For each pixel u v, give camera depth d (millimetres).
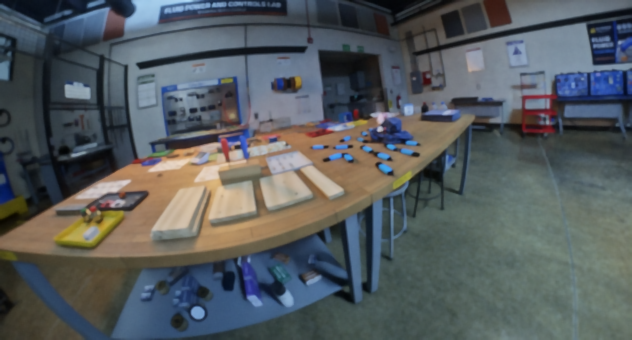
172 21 1966
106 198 205
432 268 596
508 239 490
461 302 293
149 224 209
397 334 253
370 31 4516
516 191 851
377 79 5530
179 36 2094
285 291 403
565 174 547
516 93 2262
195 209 313
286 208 405
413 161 603
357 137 1142
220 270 512
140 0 1443
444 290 411
